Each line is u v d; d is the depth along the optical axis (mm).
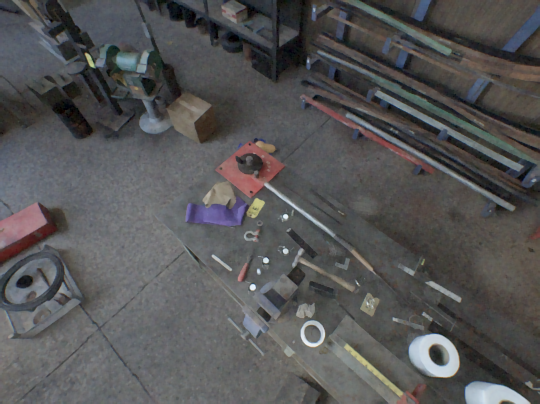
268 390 1952
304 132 3073
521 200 2633
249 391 1951
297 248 1511
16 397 1979
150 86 2778
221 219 1574
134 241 2492
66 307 2172
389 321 1335
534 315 2166
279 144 2999
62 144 3037
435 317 1339
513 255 2383
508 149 2245
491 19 2118
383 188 2717
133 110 3263
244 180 1712
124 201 2688
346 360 1256
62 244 2487
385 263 1467
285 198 1596
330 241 1528
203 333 2131
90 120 3199
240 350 2073
